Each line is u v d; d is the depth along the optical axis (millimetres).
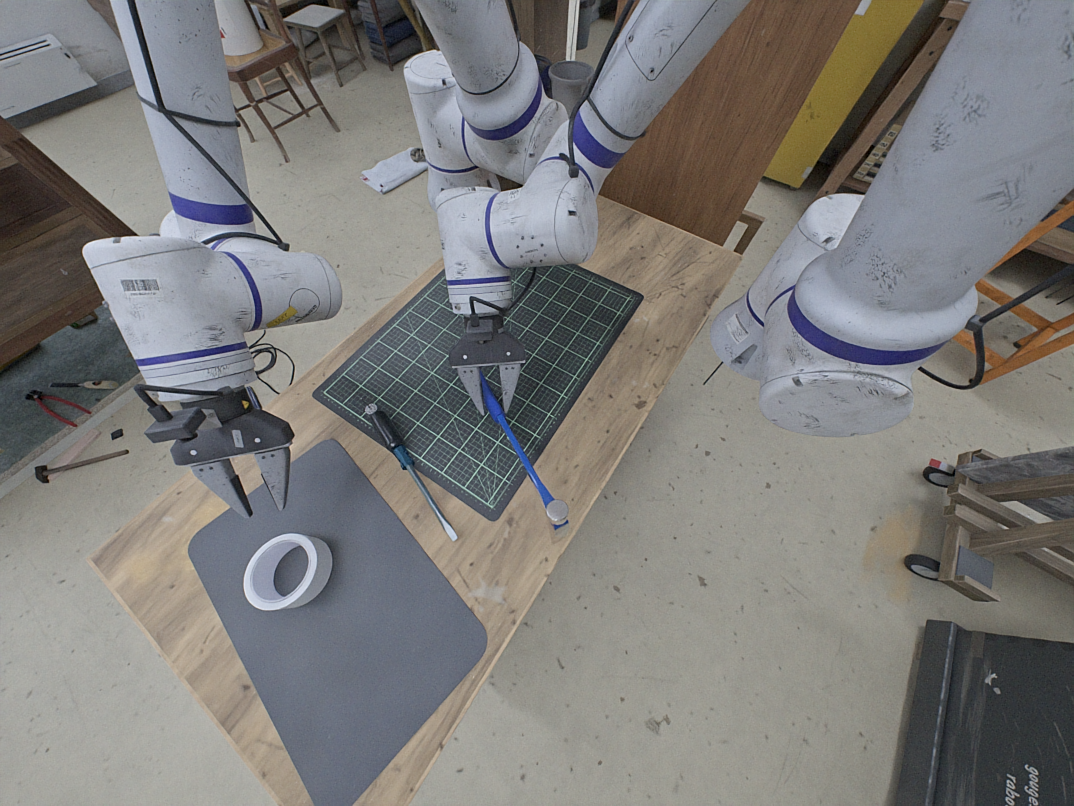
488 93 591
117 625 1107
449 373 719
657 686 1048
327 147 2325
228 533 576
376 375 716
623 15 351
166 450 1369
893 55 1832
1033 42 202
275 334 1627
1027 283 1808
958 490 1117
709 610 1138
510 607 534
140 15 356
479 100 607
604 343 756
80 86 2456
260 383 1508
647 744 988
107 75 2582
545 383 710
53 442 1326
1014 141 230
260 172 2194
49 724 999
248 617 523
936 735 919
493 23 505
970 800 809
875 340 363
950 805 834
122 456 1357
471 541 577
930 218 282
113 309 364
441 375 717
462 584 548
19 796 932
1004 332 1663
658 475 1338
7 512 1260
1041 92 211
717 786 951
